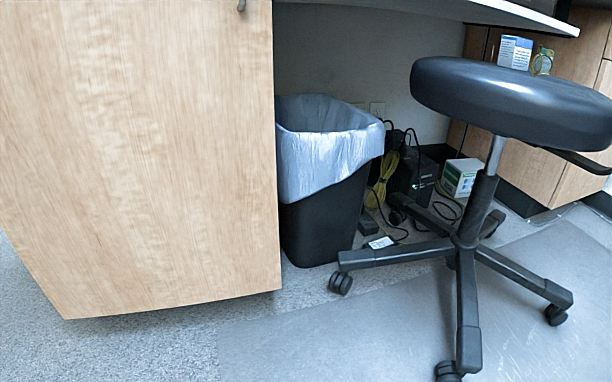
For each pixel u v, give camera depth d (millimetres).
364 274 747
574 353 470
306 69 965
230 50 335
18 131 294
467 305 505
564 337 511
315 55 947
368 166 641
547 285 527
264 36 337
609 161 828
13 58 251
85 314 478
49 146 319
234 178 428
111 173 366
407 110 1161
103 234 408
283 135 553
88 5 256
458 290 547
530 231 872
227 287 539
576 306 579
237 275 529
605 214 922
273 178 446
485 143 1069
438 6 525
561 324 543
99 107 319
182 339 571
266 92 376
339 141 546
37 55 261
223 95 362
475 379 470
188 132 373
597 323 521
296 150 549
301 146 543
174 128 364
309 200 632
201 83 346
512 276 569
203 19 307
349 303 663
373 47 984
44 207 355
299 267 765
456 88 369
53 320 566
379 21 937
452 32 1026
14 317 550
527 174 892
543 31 569
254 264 526
